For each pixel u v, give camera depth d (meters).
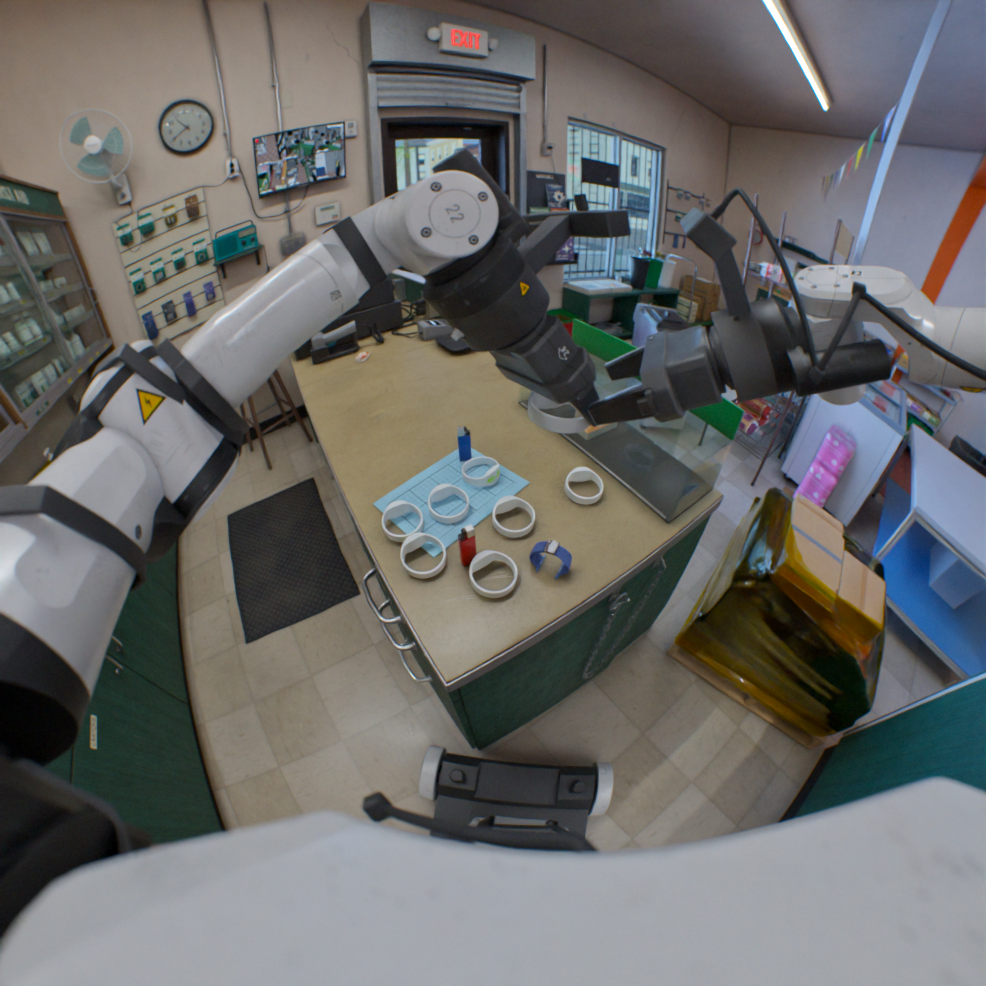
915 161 1.213
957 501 0.910
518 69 1.410
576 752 1.113
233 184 1.314
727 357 0.263
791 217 2.699
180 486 0.194
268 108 1.089
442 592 0.576
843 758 0.709
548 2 1.012
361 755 1.096
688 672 1.294
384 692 1.289
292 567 1.688
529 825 0.451
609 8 0.999
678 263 3.734
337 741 1.126
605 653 1.102
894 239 1.758
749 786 0.881
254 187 1.409
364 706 1.241
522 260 0.271
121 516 0.132
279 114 1.141
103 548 0.112
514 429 0.874
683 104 2.151
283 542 1.797
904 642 1.104
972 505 0.881
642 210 3.238
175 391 0.188
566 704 1.253
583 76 1.701
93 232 0.931
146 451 0.172
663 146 2.489
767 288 3.254
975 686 0.375
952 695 0.431
